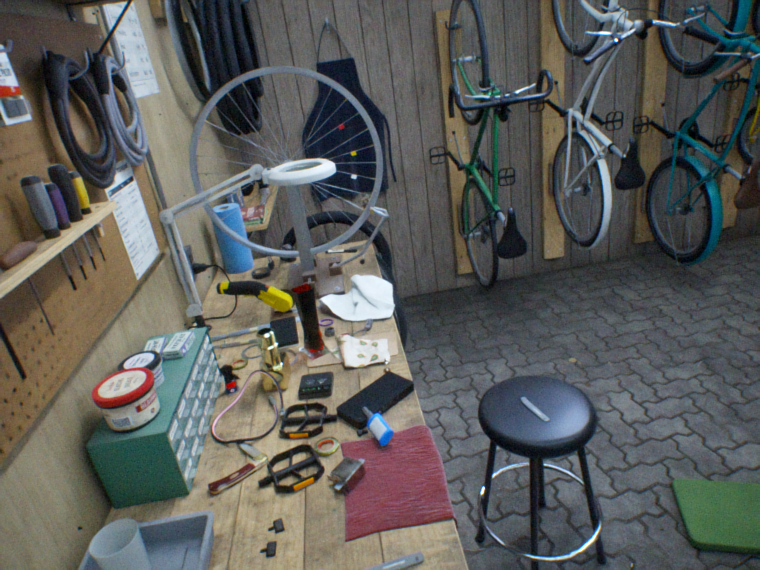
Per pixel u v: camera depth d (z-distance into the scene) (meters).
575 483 2.048
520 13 3.088
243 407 1.282
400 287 3.695
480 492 1.811
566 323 3.116
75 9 1.277
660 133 3.429
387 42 3.086
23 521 0.794
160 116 1.789
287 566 0.865
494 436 1.498
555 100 3.270
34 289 0.818
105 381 1.019
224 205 2.086
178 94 2.060
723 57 2.691
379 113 3.181
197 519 0.927
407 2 3.001
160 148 1.731
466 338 3.119
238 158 3.112
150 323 1.399
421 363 2.953
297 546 0.898
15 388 0.798
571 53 2.905
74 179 0.993
